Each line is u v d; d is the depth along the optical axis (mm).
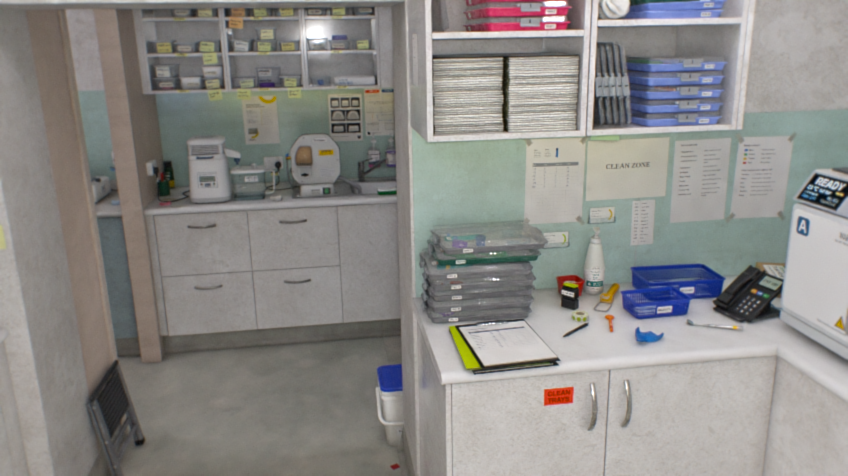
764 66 2453
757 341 2082
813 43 2458
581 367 1969
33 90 2459
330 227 4045
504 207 2437
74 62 4164
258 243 4006
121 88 3625
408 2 2180
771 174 2557
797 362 1968
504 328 2148
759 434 2147
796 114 2513
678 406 2076
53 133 2617
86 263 2889
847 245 1858
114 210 3838
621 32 2334
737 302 2279
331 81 4406
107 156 4325
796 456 2025
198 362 4022
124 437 3226
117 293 3962
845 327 1812
